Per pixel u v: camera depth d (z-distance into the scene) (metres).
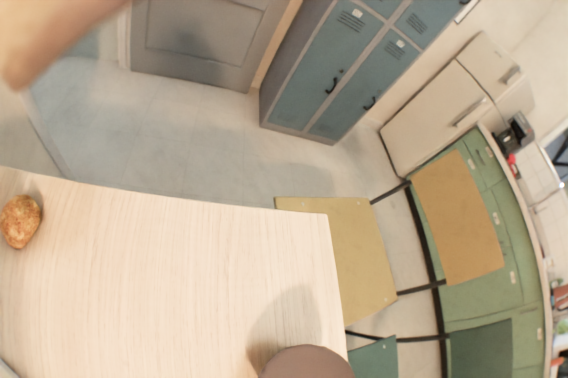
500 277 0.825
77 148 0.771
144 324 0.135
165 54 1.097
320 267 0.237
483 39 0.971
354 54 0.934
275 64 1.282
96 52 1.013
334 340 0.196
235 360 0.150
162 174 0.939
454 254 0.480
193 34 1.037
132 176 0.863
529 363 0.374
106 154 0.841
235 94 1.441
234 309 0.176
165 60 1.133
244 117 1.361
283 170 1.278
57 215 0.135
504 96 0.912
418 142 1.597
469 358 0.304
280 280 0.210
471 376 0.268
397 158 1.795
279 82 1.143
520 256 0.735
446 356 0.991
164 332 0.139
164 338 0.136
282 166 1.290
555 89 0.725
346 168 1.552
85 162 0.769
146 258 0.164
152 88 1.153
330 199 0.690
